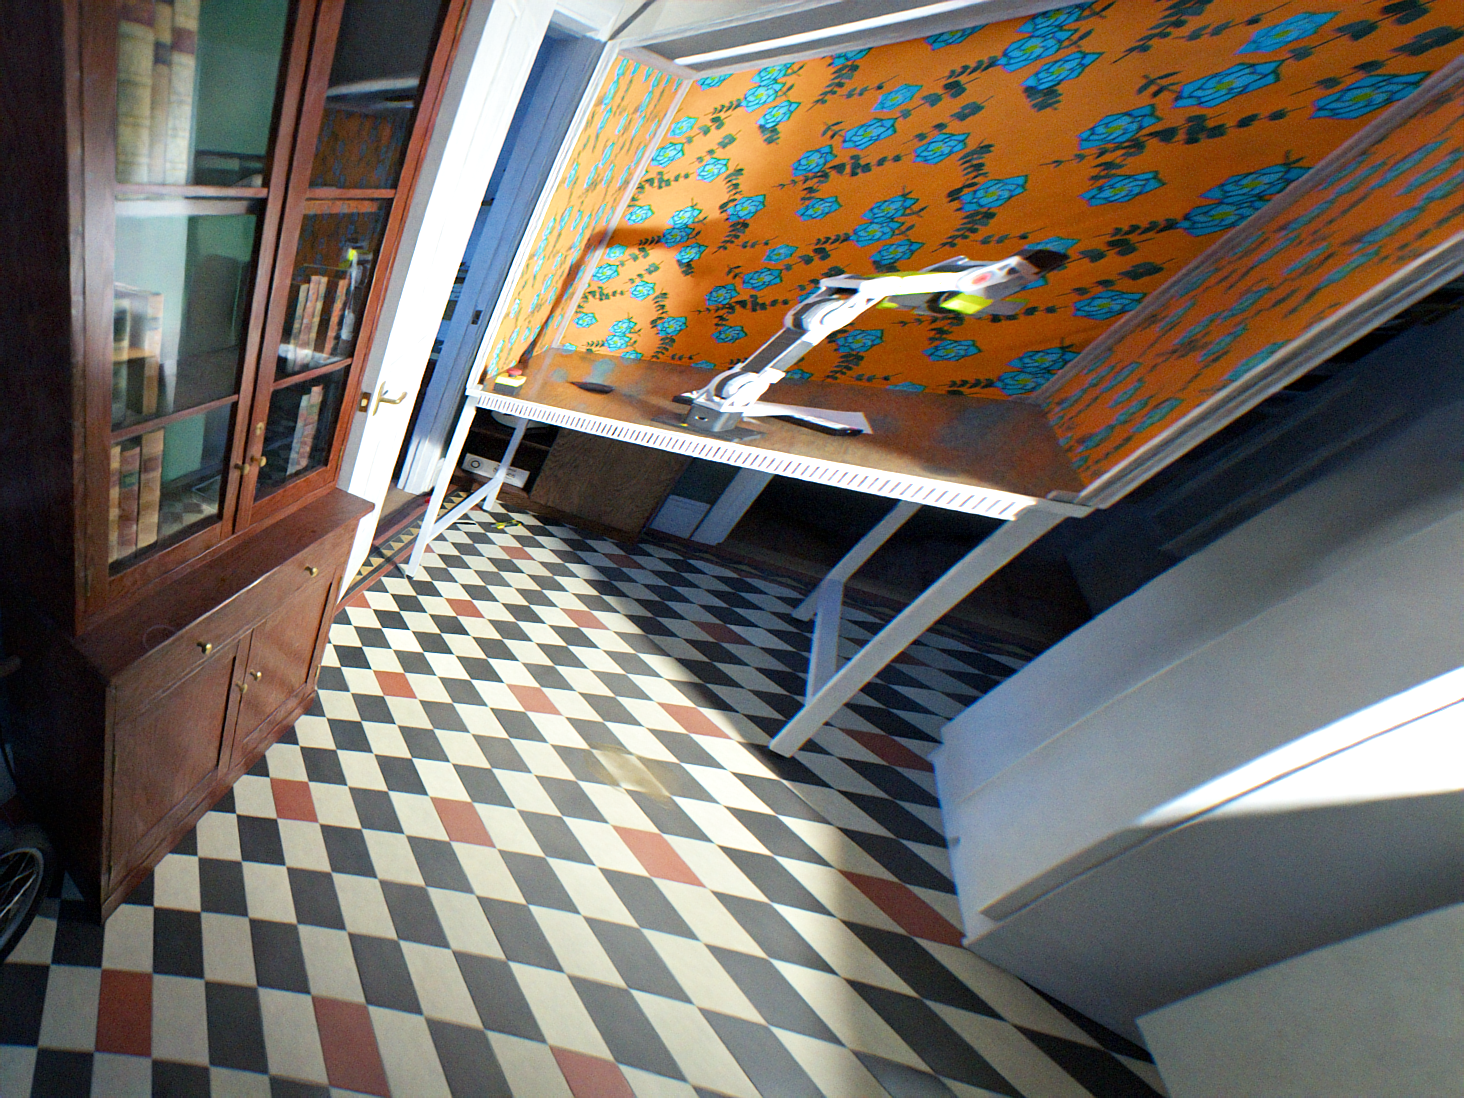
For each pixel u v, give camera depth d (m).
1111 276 1.865
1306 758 1.176
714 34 2.464
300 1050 1.158
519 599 2.384
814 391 2.072
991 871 1.463
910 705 2.062
